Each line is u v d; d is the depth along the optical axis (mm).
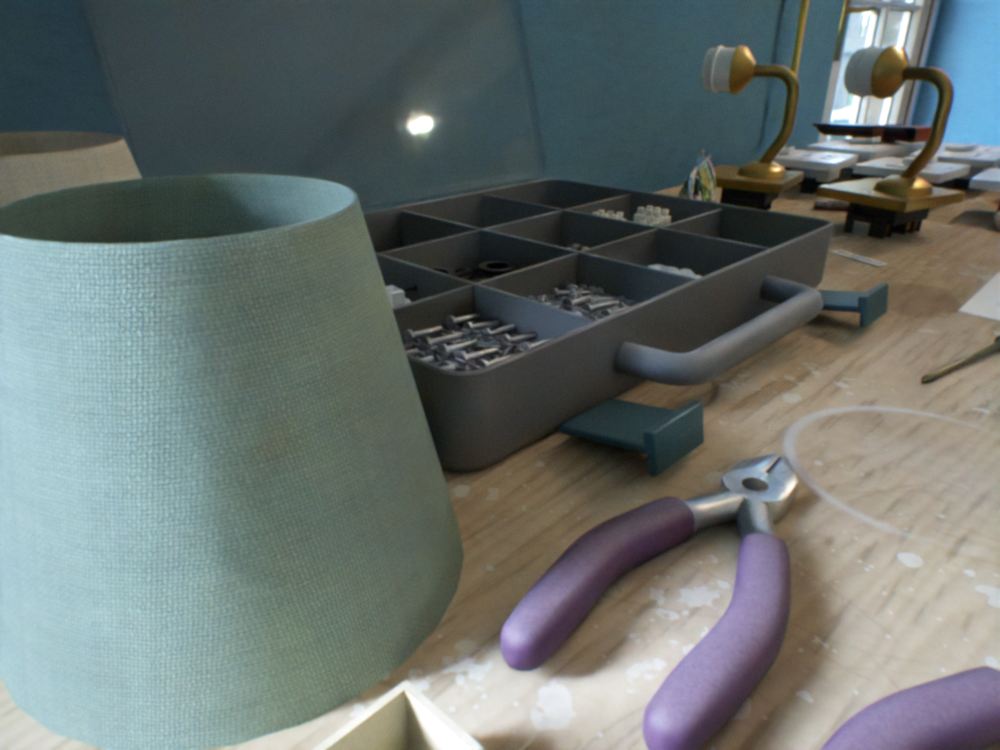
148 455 160
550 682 195
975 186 695
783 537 253
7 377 165
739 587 209
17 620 181
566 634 198
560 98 783
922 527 258
